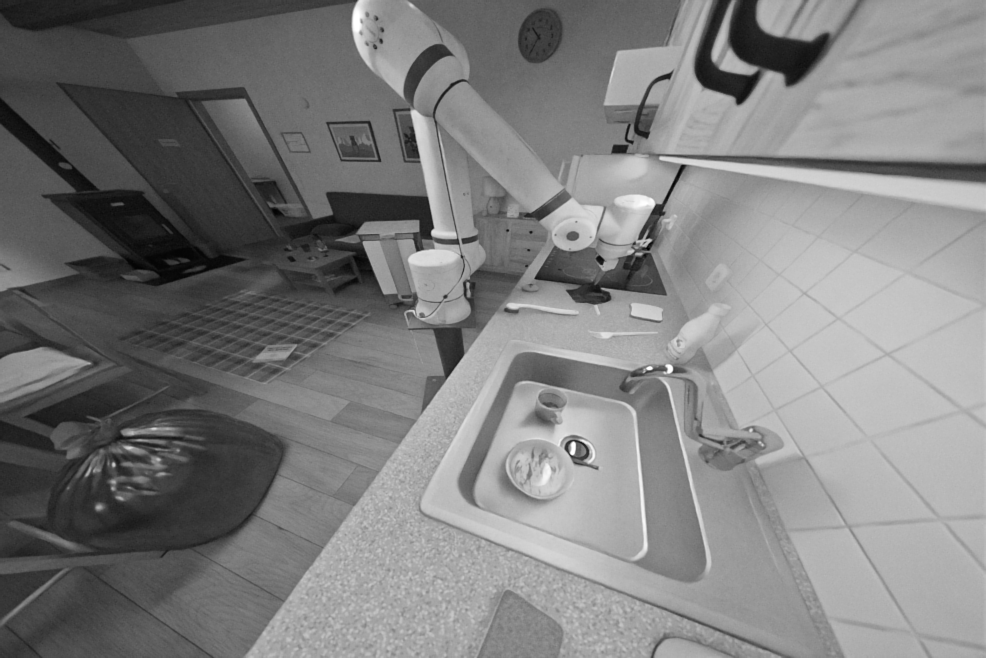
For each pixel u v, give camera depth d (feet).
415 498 1.366
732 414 1.817
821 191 1.654
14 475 3.838
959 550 0.778
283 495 3.637
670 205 4.913
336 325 7.152
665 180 4.994
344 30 7.207
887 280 1.162
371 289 9.054
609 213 2.260
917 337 1.009
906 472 0.930
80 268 9.017
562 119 7.227
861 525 1.003
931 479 0.870
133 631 2.604
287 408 4.863
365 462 4.029
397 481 1.436
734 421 1.770
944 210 1.045
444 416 1.789
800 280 1.606
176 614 2.701
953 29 0.223
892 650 0.842
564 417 2.339
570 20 5.919
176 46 8.791
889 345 1.086
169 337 6.651
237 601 2.781
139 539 2.570
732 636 0.981
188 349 6.257
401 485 1.419
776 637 0.976
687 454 1.567
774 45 0.391
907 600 0.843
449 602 1.052
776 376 1.567
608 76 6.379
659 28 5.641
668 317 2.883
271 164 17.282
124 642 2.546
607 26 5.827
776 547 1.196
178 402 4.963
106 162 9.449
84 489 2.337
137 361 4.990
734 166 0.867
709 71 0.563
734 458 1.374
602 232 2.375
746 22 0.385
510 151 1.746
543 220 2.029
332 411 4.813
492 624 0.927
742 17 0.383
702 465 1.513
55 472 3.877
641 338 2.554
